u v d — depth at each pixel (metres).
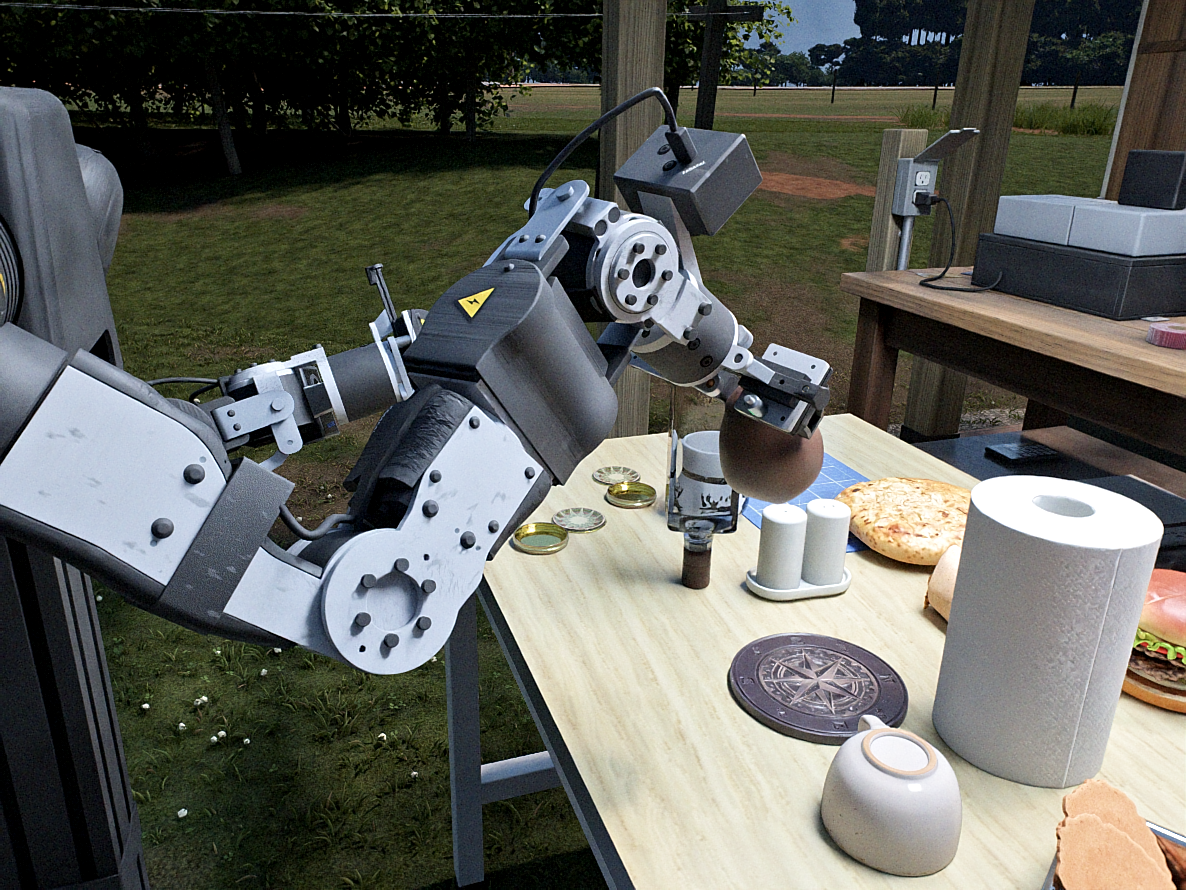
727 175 0.472
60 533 0.304
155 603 0.319
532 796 1.720
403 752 1.831
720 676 0.795
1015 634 0.644
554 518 1.085
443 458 0.378
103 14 6.716
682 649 0.834
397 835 1.624
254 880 1.529
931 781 0.592
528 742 1.839
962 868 0.600
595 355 0.460
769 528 0.900
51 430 0.305
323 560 0.366
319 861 1.568
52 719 0.502
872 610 0.905
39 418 0.303
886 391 2.013
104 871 0.533
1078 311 1.633
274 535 2.684
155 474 0.322
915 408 3.334
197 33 7.014
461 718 1.382
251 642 0.340
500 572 0.966
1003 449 2.017
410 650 0.363
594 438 0.450
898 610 0.906
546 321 0.409
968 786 0.672
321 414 0.769
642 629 0.865
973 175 2.973
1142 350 1.370
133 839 0.574
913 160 1.948
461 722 1.385
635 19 2.451
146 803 1.693
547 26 7.305
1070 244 1.659
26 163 0.386
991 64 2.855
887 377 2.001
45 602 0.470
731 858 0.603
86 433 0.311
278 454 0.694
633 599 0.917
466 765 1.415
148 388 0.325
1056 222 1.683
